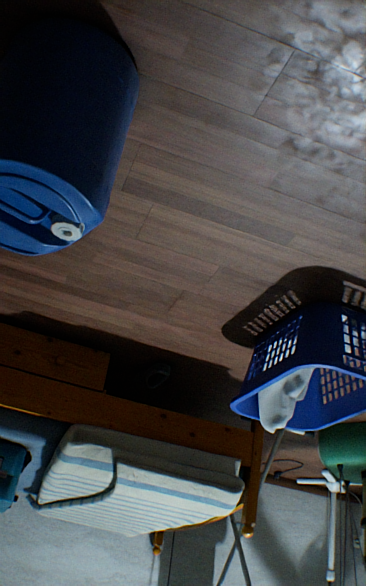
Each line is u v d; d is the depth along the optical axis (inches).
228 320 81.12
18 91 39.21
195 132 52.13
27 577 119.84
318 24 41.23
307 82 45.70
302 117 48.81
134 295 79.07
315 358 67.48
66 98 39.48
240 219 61.78
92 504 99.85
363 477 108.33
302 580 138.32
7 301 86.36
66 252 72.40
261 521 141.58
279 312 77.16
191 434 92.06
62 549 124.49
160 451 88.29
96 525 121.73
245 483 92.93
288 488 147.64
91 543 126.95
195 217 62.64
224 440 93.41
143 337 89.81
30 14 43.97
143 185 59.41
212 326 83.34
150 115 51.19
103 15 43.21
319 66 44.25
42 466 97.88
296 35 42.28
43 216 41.51
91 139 39.73
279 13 40.97
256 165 54.54
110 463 84.78
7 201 41.90
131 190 60.37
